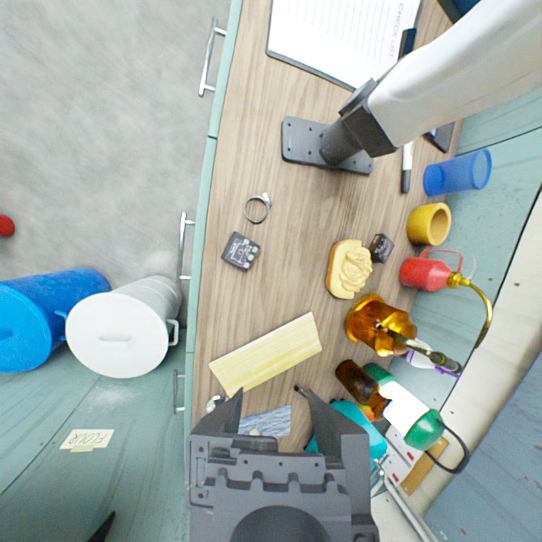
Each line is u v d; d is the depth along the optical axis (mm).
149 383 667
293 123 248
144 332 606
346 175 305
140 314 590
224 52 223
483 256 319
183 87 811
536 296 245
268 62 223
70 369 621
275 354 355
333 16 222
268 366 356
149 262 1001
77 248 869
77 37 637
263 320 334
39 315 490
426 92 101
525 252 260
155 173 892
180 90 812
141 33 689
